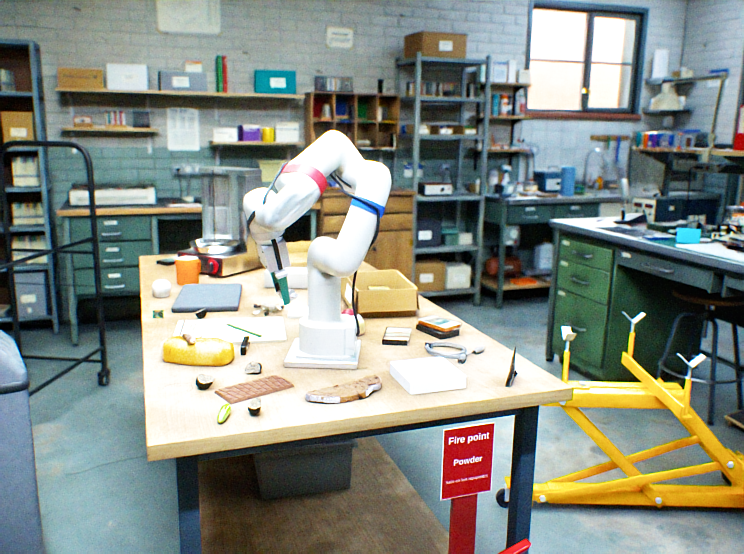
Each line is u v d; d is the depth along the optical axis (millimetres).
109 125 4307
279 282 1524
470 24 5115
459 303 5170
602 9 5466
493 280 5224
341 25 4791
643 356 3503
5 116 3957
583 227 3487
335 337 1548
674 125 5941
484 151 4875
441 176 5299
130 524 2261
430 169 5253
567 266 3669
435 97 4665
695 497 2350
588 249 3489
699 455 2799
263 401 1354
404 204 4620
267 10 4600
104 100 4377
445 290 5045
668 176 3924
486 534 2234
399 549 1820
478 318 4770
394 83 5010
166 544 2157
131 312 4712
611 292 3361
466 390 1425
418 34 4650
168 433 1208
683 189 5567
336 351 1555
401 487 2133
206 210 2617
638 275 3380
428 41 4617
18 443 1914
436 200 4831
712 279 2752
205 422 1255
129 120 4454
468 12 5094
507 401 1397
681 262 2901
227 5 4511
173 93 4247
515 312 4939
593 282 3465
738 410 3108
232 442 1211
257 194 1437
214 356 1535
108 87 4145
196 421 1258
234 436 1210
